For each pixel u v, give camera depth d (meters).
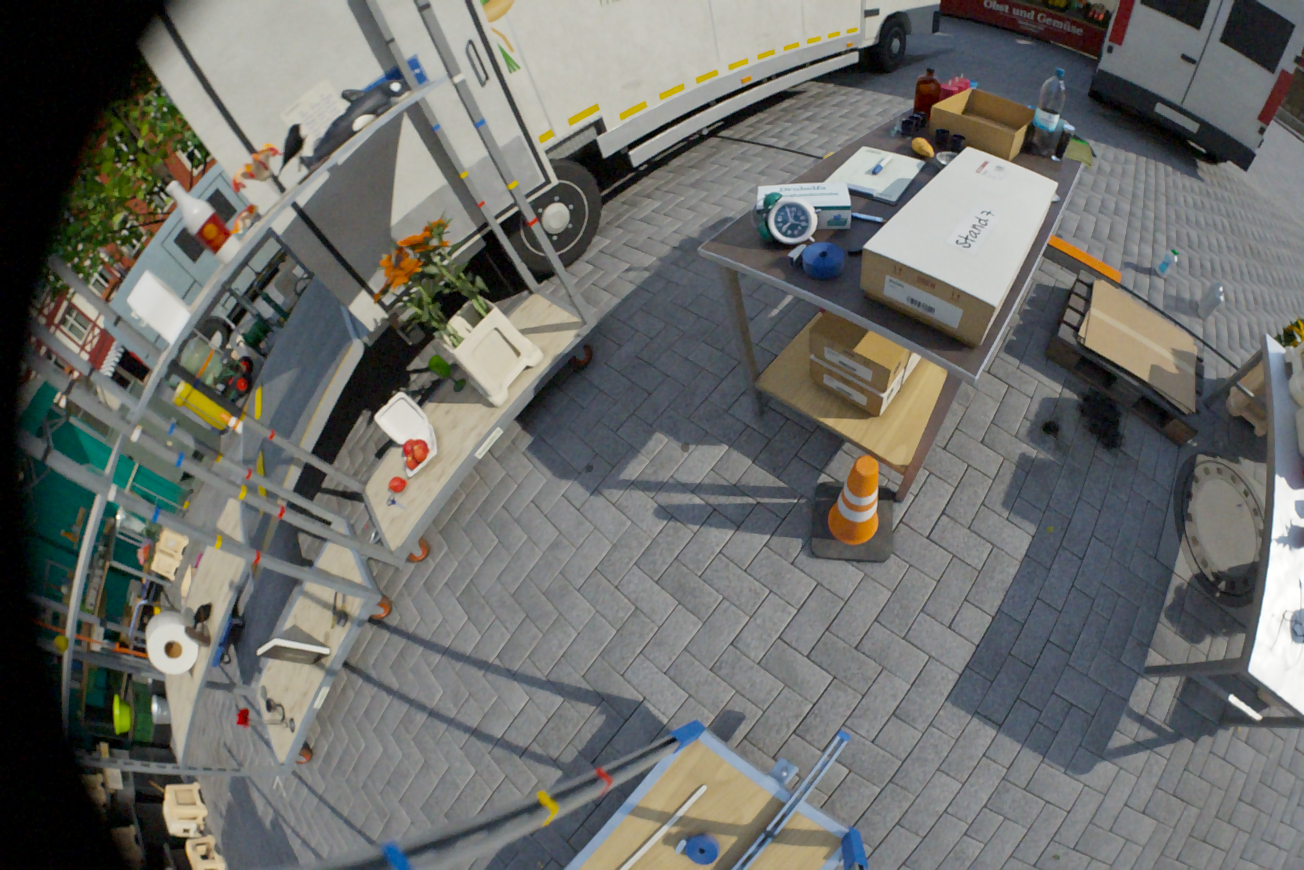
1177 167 2.719
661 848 0.861
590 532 1.498
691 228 2.225
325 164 0.507
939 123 1.133
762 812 0.907
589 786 0.501
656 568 1.423
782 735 1.169
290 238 0.772
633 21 1.397
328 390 1.267
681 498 1.528
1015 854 0.909
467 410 1.542
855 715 1.181
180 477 1.633
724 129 2.874
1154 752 0.975
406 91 0.677
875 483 1.076
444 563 1.467
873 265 0.753
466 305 1.365
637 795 0.932
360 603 1.190
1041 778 1.017
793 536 1.443
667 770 0.966
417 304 1.120
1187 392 1.387
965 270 0.692
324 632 1.131
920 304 0.762
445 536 1.519
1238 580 1.174
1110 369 1.486
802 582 1.375
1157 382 1.416
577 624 1.348
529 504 1.558
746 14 1.813
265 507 0.705
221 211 2.257
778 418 1.640
